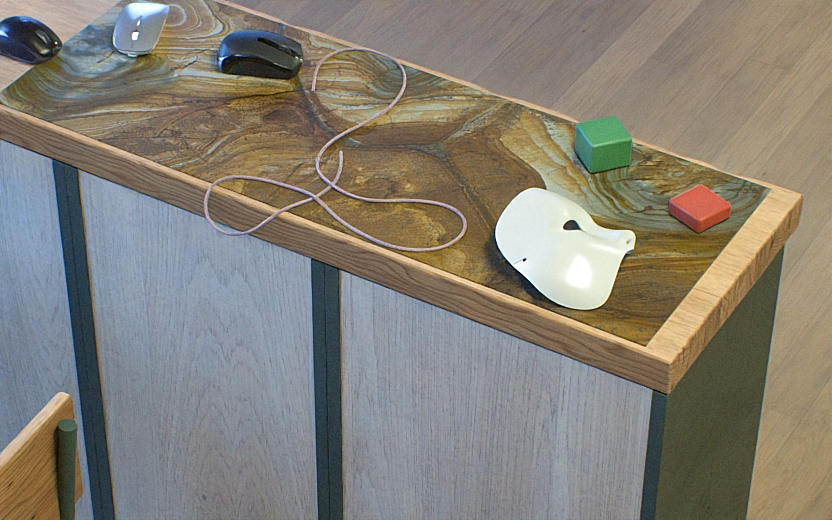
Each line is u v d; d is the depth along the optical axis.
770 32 4.445
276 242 2.527
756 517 3.404
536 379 2.432
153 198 2.601
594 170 2.555
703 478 2.573
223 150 2.591
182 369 2.751
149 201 2.607
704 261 2.438
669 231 2.478
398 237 2.467
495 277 2.414
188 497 2.893
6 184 2.731
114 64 2.727
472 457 2.558
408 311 2.479
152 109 2.654
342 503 2.729
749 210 2.508
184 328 2.704
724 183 2.547
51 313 2.828
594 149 2.537
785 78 4.320
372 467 2.662
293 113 2.649
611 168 2.563
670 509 2.496
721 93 4.280
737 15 4.493
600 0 4.533
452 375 2.499
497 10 4.502
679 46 4.405
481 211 2.504
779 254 2.533
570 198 2.524
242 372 2.692
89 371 2.851
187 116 2.644
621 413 2.392
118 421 2.881
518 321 2.394
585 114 4.223
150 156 2.581
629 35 4.434
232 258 2.586
